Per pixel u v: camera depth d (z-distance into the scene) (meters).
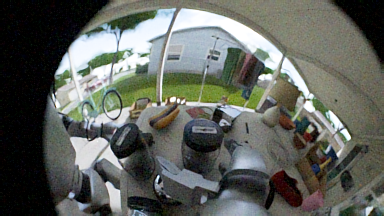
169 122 0.285
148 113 0.309
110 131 0.164
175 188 0.067
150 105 1.334
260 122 0.542
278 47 1.068
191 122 0.168
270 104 1.604
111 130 0.168
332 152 1.557
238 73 1.251
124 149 0.083
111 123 0.164
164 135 0.266
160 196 0.128
